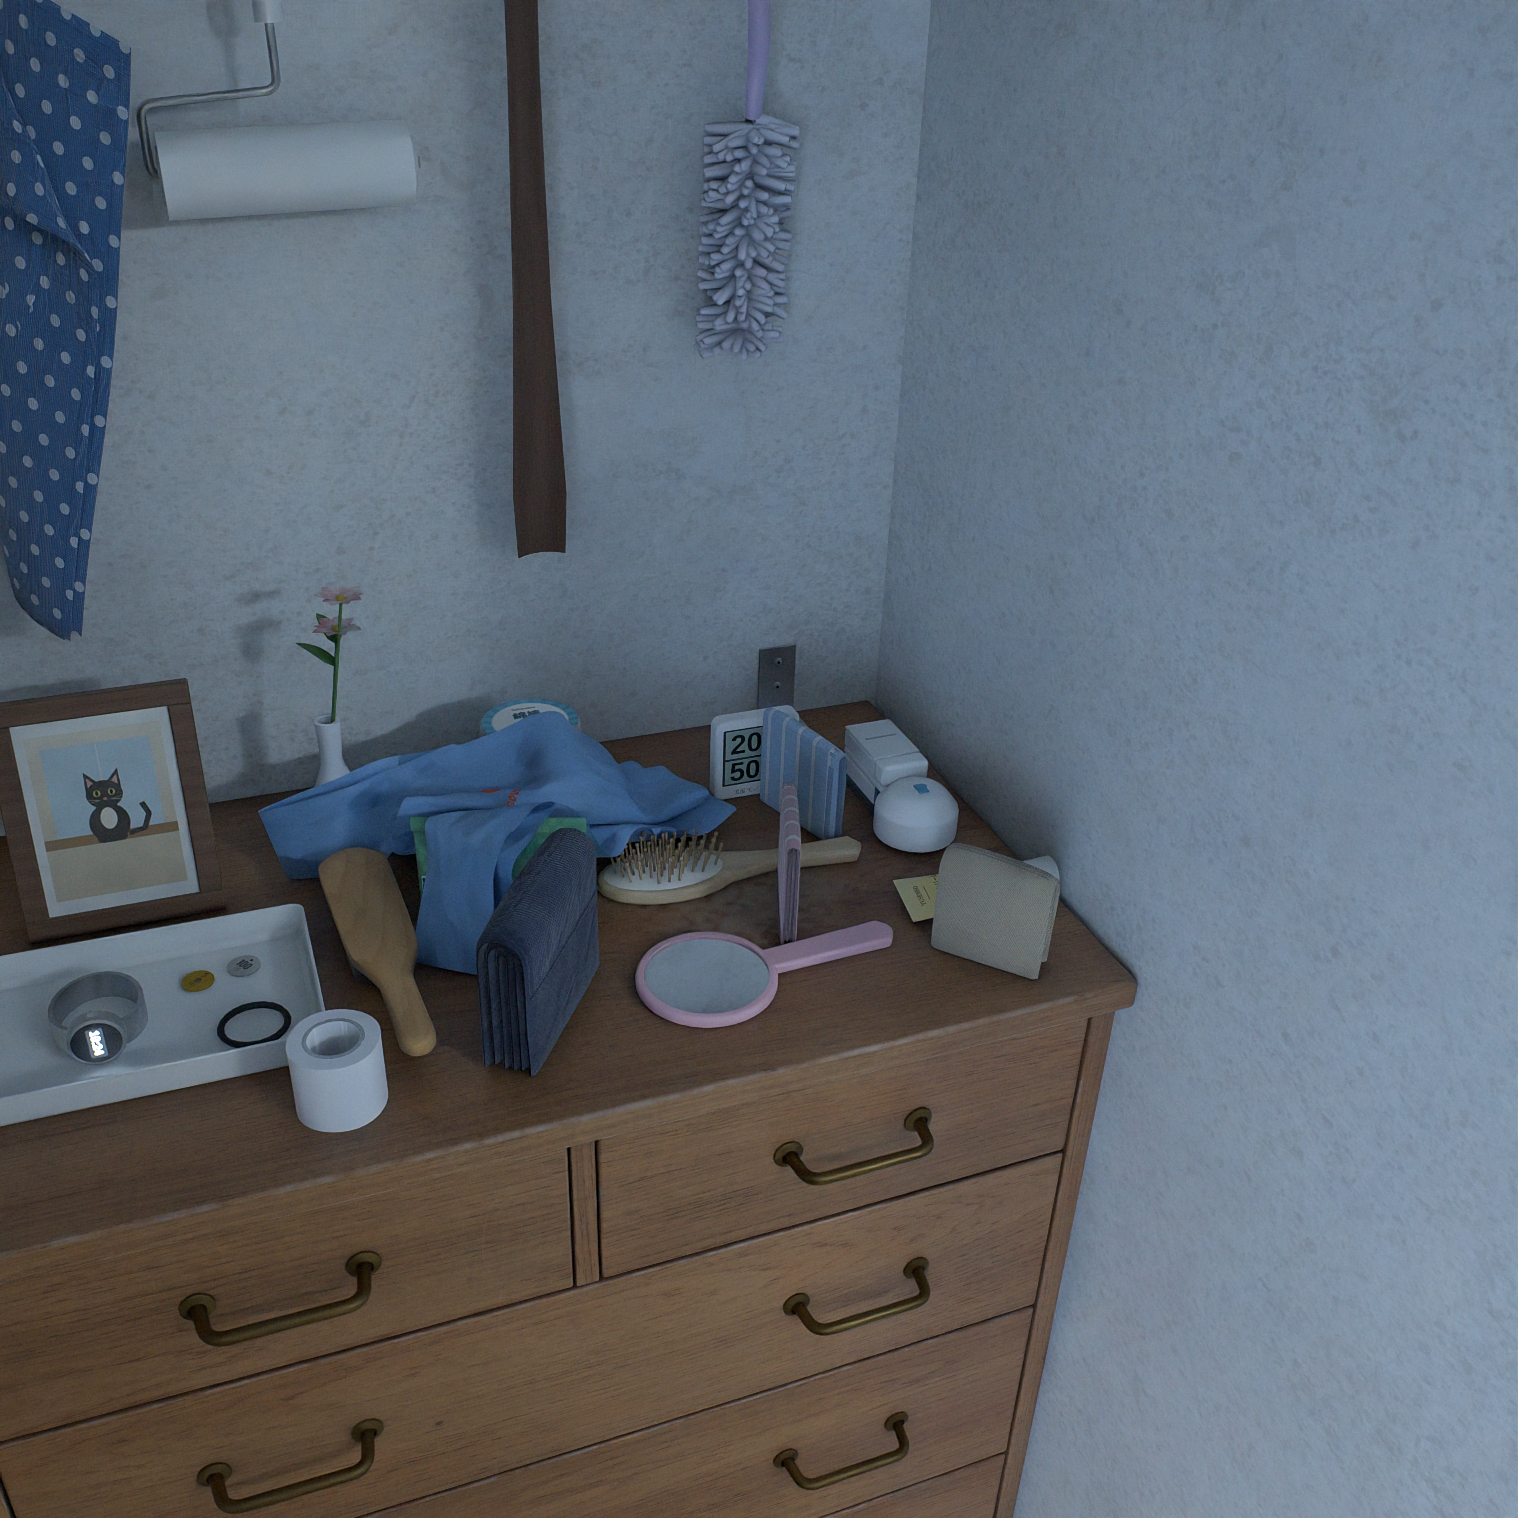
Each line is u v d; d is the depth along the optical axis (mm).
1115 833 1067
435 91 1028
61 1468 911
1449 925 778
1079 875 1122
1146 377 950
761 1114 989
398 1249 927
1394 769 799
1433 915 788
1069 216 1001
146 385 1050
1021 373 1089
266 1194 854
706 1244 1032
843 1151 1038
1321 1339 931
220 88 978
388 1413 996
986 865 1030
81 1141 882
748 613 1326
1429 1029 803
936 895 1058
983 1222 1138
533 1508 1104
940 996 1031
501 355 1134
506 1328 998
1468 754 748
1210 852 965
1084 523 1043
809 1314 1087
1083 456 1031
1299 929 893
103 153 891
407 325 1097
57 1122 895
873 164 1170
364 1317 944
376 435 1128
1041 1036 1058
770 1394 1144
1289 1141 932
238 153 941
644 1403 1092
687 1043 980
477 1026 987
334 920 1036
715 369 1204
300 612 1172
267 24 926
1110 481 1005
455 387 1132
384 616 1200
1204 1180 1028
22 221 905
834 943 1066
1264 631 881
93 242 915
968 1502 1335
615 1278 1016
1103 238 969
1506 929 742
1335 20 753
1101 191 963
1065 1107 1108
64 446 964
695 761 1304
